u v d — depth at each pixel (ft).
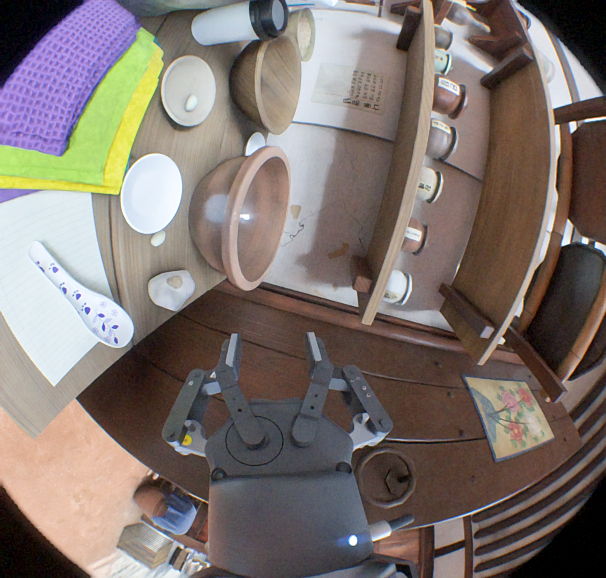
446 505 0.409
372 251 1.455
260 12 0.225
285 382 1.139
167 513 1.831
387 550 1.969
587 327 0.404
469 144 1.090
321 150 1.481
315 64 1.081
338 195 1.609
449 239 1.523
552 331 0.874
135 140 0.429
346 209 1.642
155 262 0.767
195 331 1.345
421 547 1.683
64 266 0.329
